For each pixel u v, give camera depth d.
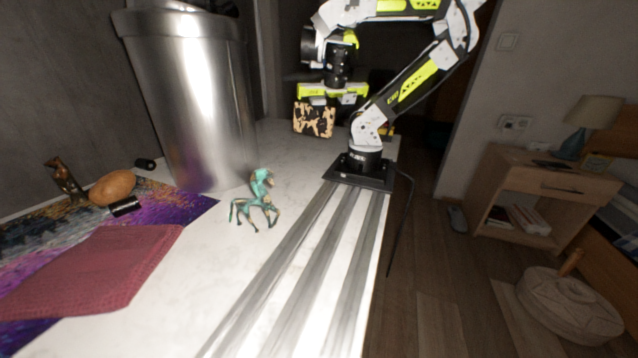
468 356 0.841
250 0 0.972
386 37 4.019
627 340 0.897
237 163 0.555
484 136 1.471
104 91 0.569
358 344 0.267
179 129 0.467
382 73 4.219
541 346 0.874
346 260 0.378
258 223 0.458
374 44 4.140
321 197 0.505
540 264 1.232
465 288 1.094
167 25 0.371
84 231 0.427
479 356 0.841
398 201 1.758
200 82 0.432
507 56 1.248
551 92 1.248
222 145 0.510
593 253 1.104
